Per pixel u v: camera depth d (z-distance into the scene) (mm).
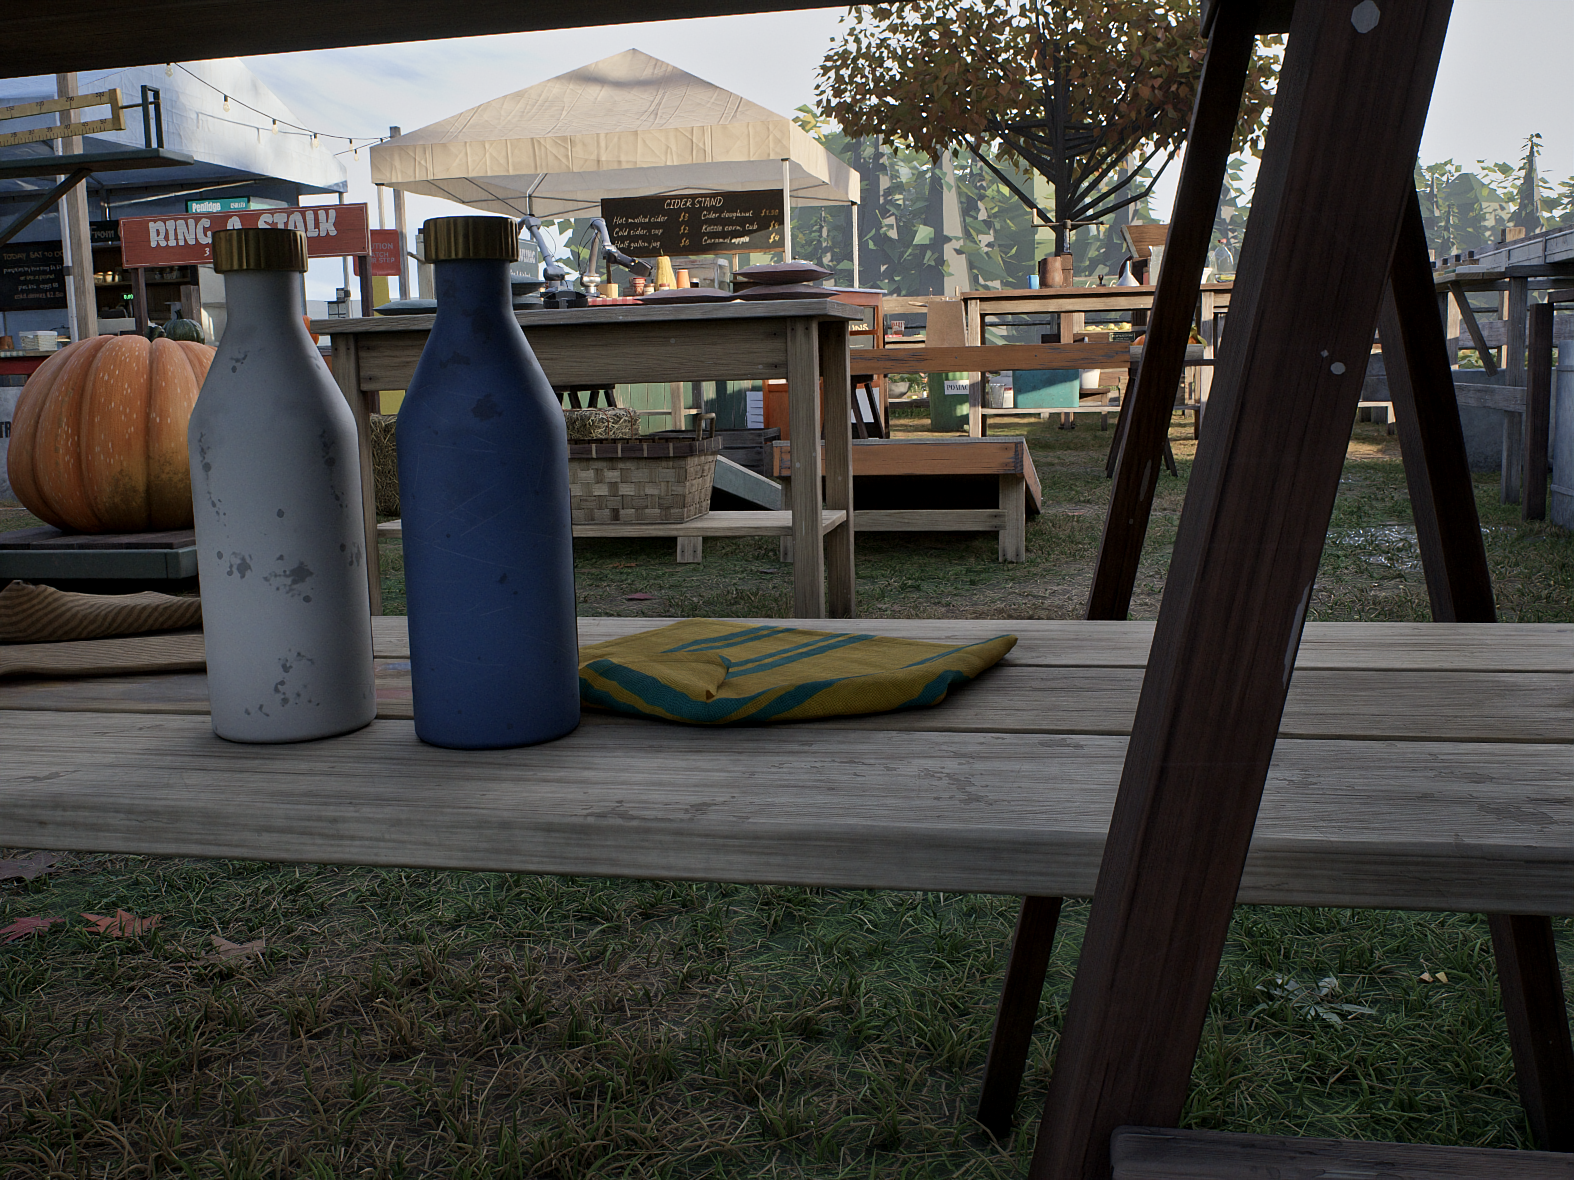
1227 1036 1047
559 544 541
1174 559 340
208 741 560
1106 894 330
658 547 4031
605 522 2585
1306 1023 1046
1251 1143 290
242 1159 894
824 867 439
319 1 902
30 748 556
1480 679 604
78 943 1262
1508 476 4417
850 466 2733
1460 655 652
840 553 2741
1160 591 3051
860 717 570
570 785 487
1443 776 468
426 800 474
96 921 1313
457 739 533
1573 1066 847
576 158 10064
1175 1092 299
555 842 456
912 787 474
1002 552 3558
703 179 12836
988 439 3489
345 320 2508
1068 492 5280
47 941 1276
